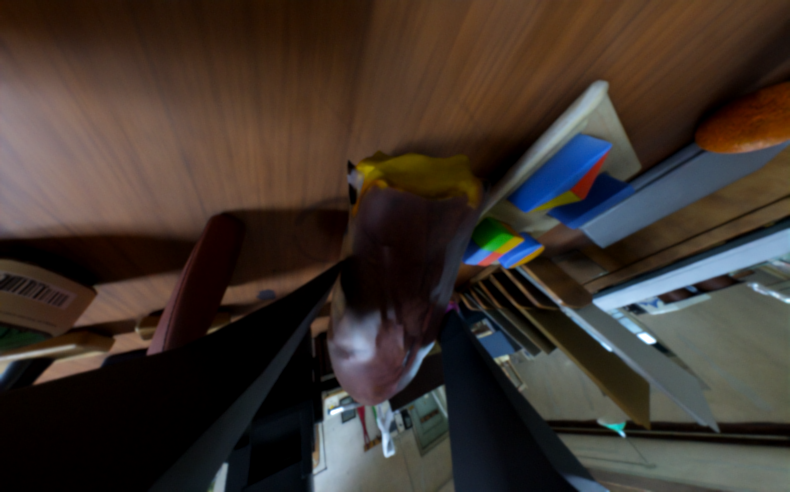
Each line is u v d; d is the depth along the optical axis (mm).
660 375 211
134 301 133
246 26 57
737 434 1754
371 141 95
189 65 59
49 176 69
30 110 57
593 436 2535
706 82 136
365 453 2633
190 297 69
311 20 59
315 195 110
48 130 61
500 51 82
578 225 182
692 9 93
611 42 93
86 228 87
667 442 2040
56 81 54
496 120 108
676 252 400
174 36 54
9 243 82
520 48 83
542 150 114
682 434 1978
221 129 74
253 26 57
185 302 67
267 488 121
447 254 63
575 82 104
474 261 193
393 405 250
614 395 222
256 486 121
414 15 65
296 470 129
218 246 87
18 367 120
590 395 2791
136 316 147
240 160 84
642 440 2184
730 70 134
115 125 64
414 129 97
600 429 2483
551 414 3070
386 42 69
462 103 94
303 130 82
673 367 248
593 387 2809
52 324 86
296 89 71
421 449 2904
